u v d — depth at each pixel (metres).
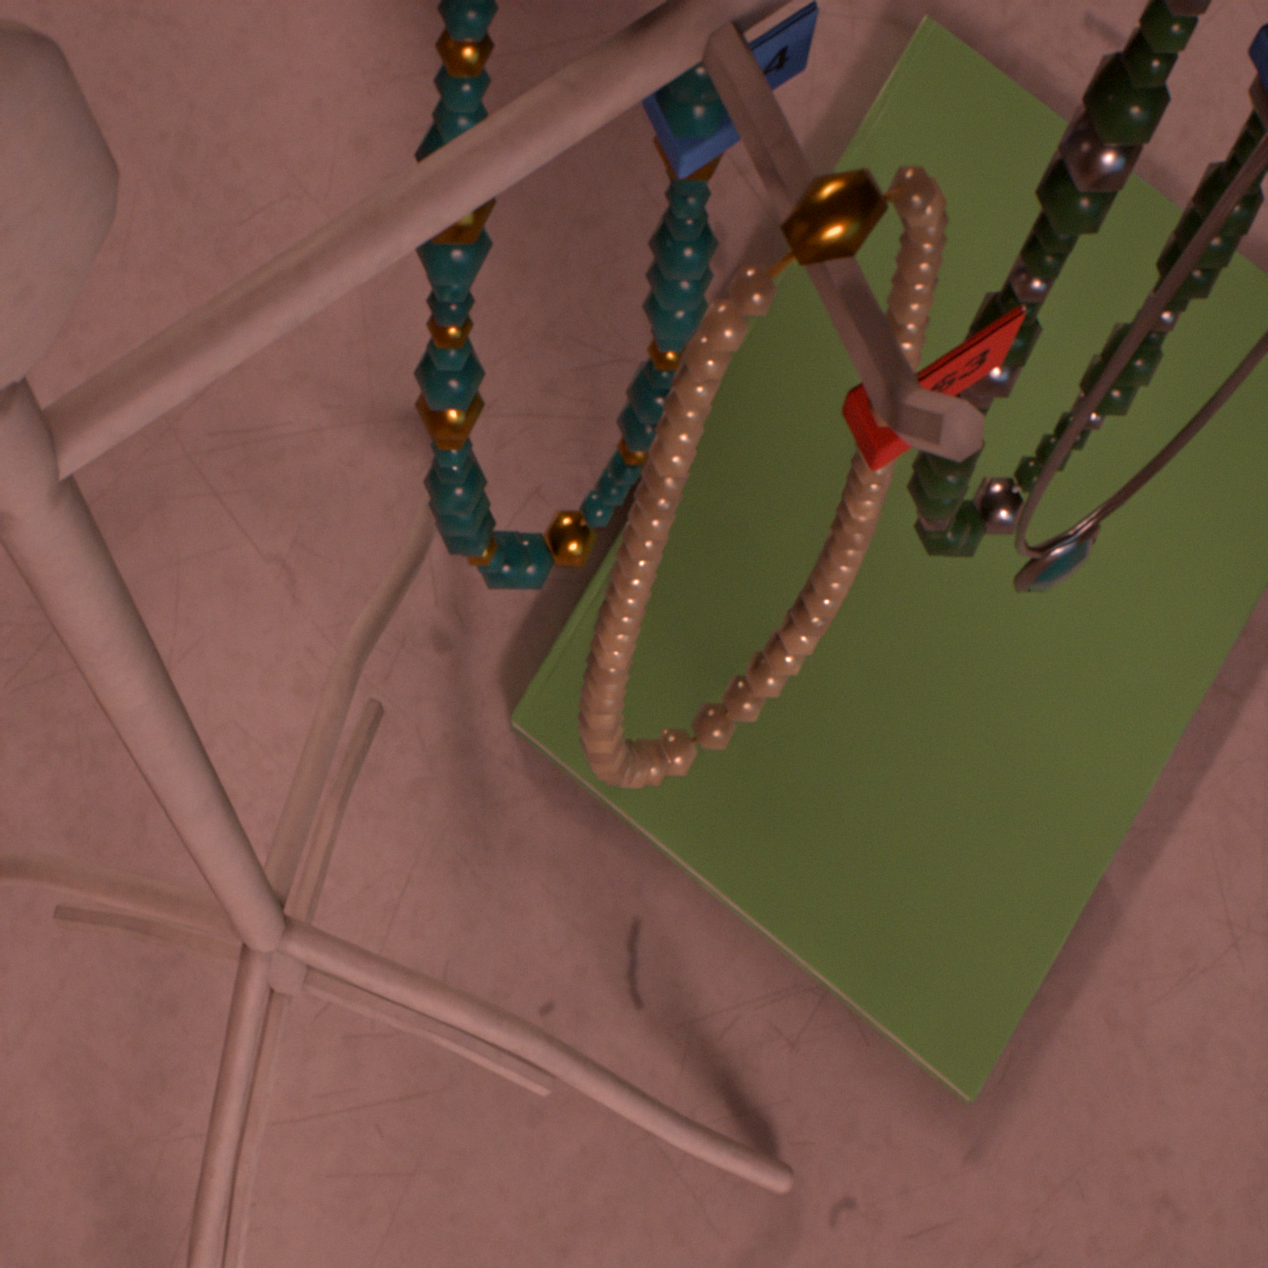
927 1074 0.757
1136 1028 0.755
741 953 0.764
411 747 0.777
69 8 0.812
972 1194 0.752
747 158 0.794
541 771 0.774
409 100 0.802
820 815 0.758
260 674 0.783
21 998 0.775
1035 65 0.792
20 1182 0.768
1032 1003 0.758
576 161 0.797
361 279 0.314
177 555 0.789
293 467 0.790
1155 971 0.757
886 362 0.307
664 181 0.795
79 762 0.783
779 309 0.777
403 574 0.724
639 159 0.796
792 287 0.778
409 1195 0.761
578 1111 0.761
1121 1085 0.753
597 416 0.787
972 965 0.750
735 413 0.774
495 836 0.773
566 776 0.774
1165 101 0.385
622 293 0.791
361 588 0.784
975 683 0.760
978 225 0.777
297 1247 0.761
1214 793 0.762
